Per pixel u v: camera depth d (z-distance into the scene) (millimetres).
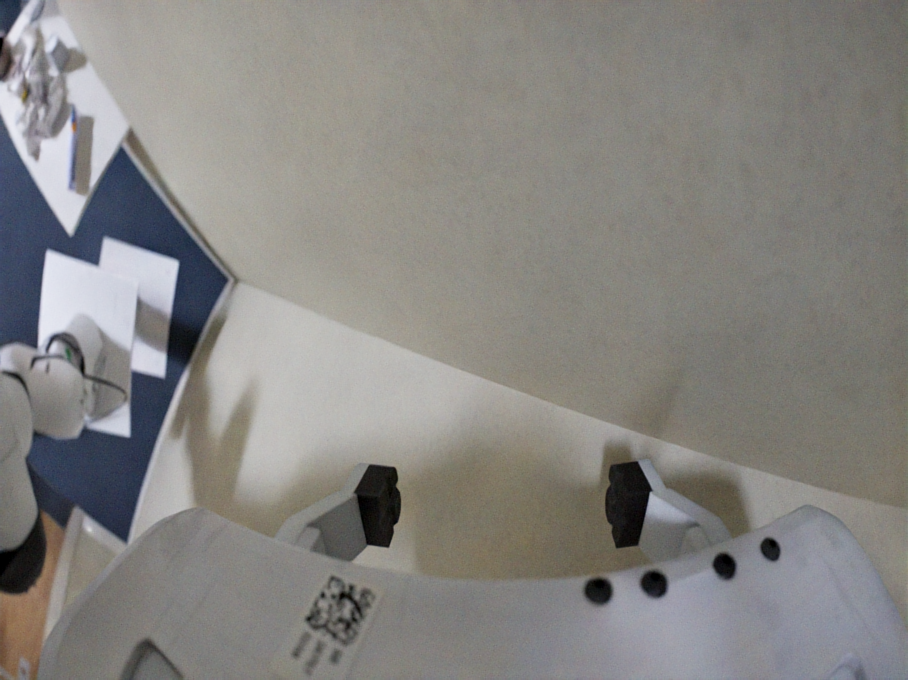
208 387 730
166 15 89
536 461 184
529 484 179
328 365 367
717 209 54
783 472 91
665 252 73
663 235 70
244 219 312
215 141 189
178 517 59
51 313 302
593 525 148
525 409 205
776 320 58
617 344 115
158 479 800
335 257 225
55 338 245
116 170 760
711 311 74
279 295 590
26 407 117
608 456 161
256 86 113
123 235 851
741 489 108
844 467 56
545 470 178
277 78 103
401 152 105
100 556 643
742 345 73
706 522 61
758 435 91
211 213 433
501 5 52
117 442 879
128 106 285
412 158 105
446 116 84
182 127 208
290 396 390
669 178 59
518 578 156
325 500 89
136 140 473
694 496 123
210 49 103
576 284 106
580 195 79
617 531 86
